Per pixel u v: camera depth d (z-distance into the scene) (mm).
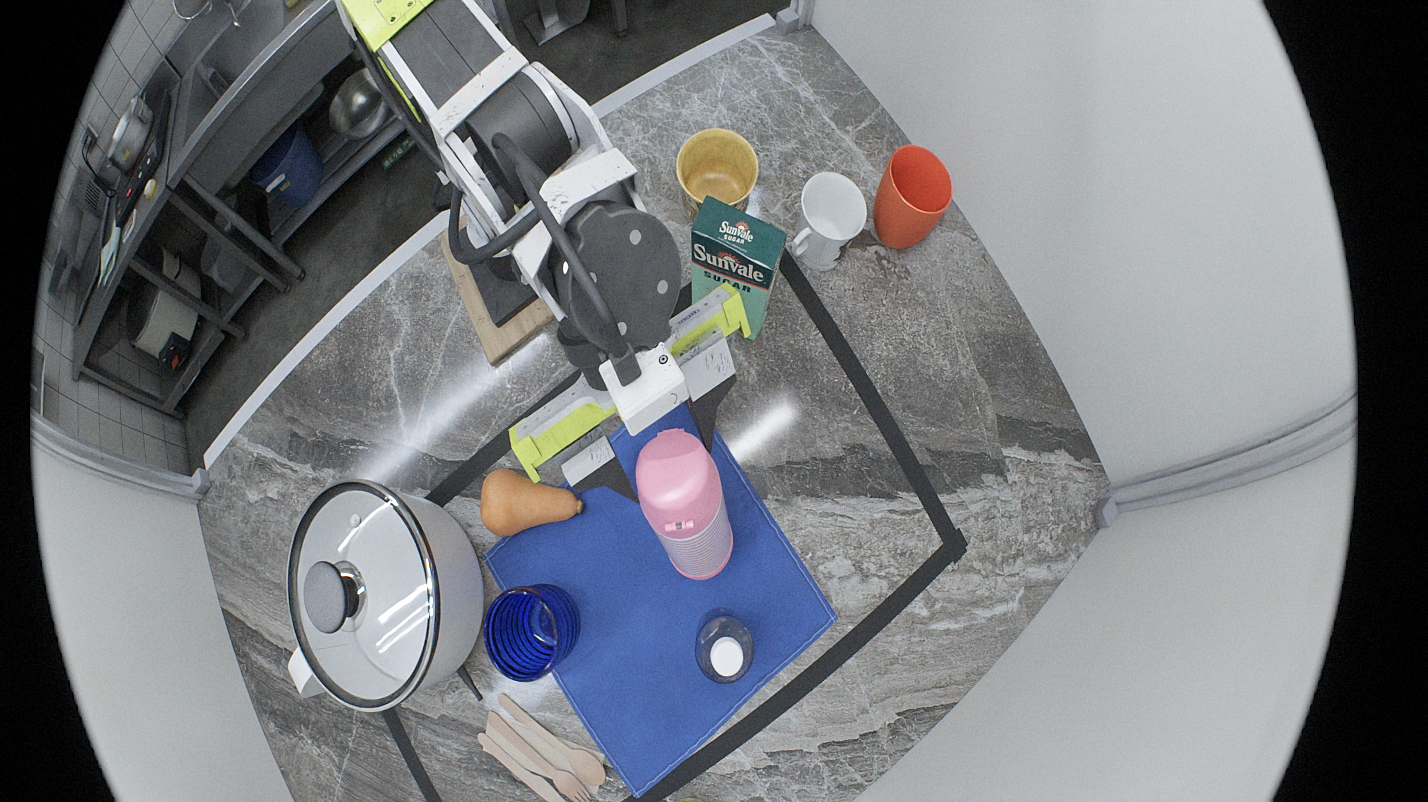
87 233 775
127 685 293
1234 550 303
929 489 631
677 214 703
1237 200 268
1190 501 439
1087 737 337
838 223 681
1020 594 603
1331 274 144
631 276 257
